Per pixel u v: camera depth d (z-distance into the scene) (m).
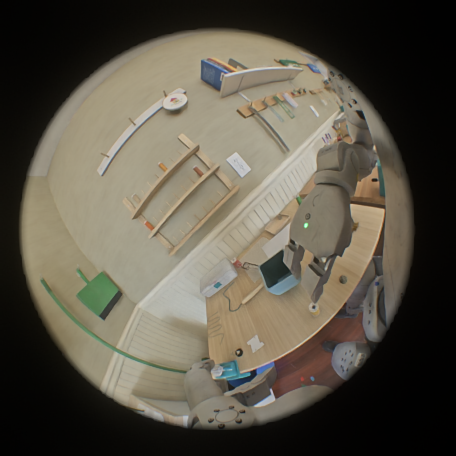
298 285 0.217
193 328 0.711
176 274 0.530
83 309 0.223
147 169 0.397
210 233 0.490
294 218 0.131
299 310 0.168
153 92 0.259
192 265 0.527
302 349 0.325
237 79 0.222
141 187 0.413
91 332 0.159
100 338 0.176
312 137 0.409
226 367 0.113
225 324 0.279
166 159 0.399
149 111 0.293
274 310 0.216
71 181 0.287
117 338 0.277
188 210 0.473
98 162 0.321
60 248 0.250
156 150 0.379
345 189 0.063
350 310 0.187
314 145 0.443
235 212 0.475
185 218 0.480
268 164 0.461
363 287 0.097
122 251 0.471
